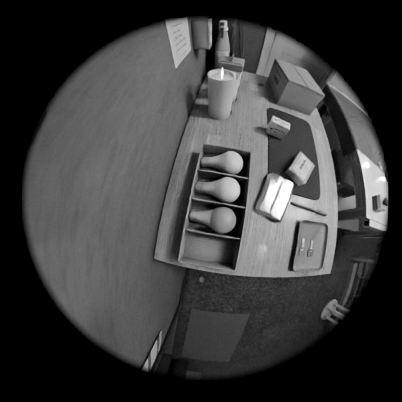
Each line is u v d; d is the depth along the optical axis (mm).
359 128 386
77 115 67
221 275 1089
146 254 272
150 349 276
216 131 378
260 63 829
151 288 312
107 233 142
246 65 908
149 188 251
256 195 336
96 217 121
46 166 53
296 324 896
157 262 351
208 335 934
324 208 321
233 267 272
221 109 343
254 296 1029
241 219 302
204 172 314
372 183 317
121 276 173
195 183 321
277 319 943
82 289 88
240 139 371
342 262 1019
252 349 854
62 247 72
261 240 312
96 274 117
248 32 527
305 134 373
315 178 338
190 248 311
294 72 298
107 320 117
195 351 873
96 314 99
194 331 949
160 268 383
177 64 199
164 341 471
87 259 105
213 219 270
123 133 140
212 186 296
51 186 61
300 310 942
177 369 656
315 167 345
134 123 155
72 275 79
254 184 342
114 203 153
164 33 106
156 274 349
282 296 1007
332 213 317
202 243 313
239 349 867
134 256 218
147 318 278
